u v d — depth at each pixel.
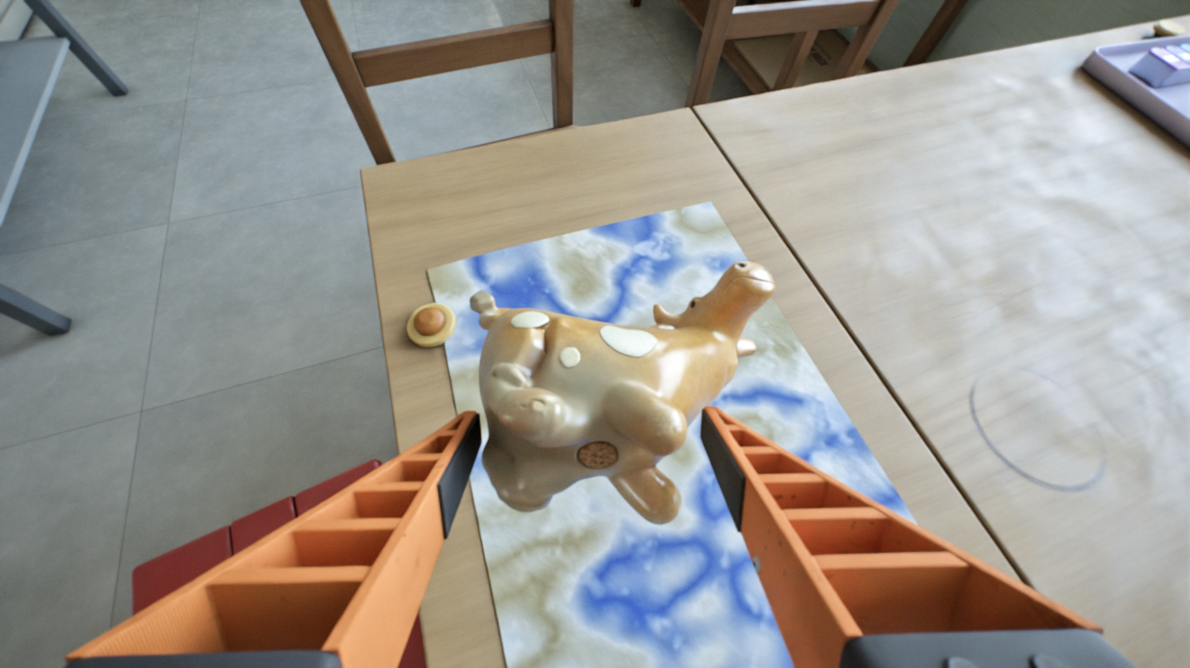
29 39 1.390
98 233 1.281
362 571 0.079
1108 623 0.275
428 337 0.338
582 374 0.127
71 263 1.227
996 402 0.345
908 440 0.327
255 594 0.078
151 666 0.063
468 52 0.749
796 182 0.457
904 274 0.404
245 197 1.377
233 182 1.405
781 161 0.472
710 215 0.427
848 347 0.363
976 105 0.542
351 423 1.050
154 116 1.536
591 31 1.954
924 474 0.315
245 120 1.551
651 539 0.284
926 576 0.080
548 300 0.370
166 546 0.907
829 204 0.444
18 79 1.294
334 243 1.308
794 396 0.338
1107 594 0.283
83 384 1.062
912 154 0.489
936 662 0.062
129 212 1.325
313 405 1.067
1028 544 0.295
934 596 0.081
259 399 1.067
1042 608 0.071
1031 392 0.351
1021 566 0.288
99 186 1.368
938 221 0.440
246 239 1.299
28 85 1.284
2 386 1.050
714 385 0.153
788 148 0.483
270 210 1.357
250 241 1.296
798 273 0.398
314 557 0.092
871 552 0.095
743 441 0.130
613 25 1.988
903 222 0.437
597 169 0.451
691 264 0.396
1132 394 0.355
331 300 1.213
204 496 0.956
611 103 1.708
